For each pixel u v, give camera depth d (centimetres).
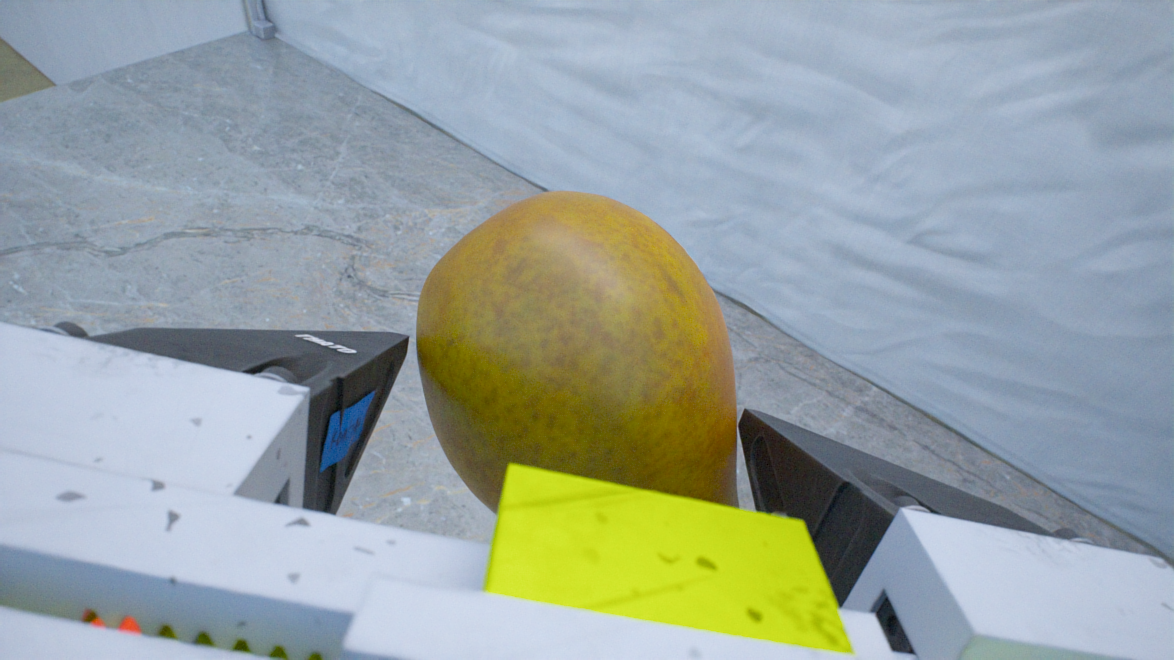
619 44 54.4
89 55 168.3
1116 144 37.0
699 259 61.1
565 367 11.6
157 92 73.7
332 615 5.3
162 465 6.3
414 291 57.0
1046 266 42.9
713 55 50.1
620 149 60.4
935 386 52.8
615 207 13.4
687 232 60.5
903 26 40.8
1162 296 39.4
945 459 51.5
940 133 42.5
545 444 11.9
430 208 65.1
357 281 56.9
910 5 40.0
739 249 57.9
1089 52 35.5
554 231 12.4
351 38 76.5
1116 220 39.0
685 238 61.0
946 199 44.4
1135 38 34.0
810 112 47.6
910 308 50.5
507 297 11.9
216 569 5.3
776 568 5.5
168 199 61.3
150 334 9.2
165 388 7.3
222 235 58.8
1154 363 41.6
